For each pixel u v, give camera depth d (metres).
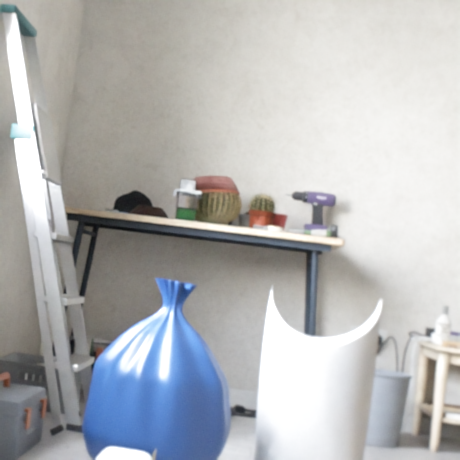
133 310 5.075
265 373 3.223
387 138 4.940
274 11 5.065
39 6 4.251
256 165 5.028
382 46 4.972
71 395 3.488
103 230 5.125
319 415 3.115
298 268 4.964
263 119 5.038
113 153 5.143
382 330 4.876
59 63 4.787
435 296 4.856
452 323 4.836
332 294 4.931
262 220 4.603
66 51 4.916
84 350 3.914
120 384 2.971
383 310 4.889
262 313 4.976
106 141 5.153
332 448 3.107
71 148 5.178
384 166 4.933
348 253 4.932
